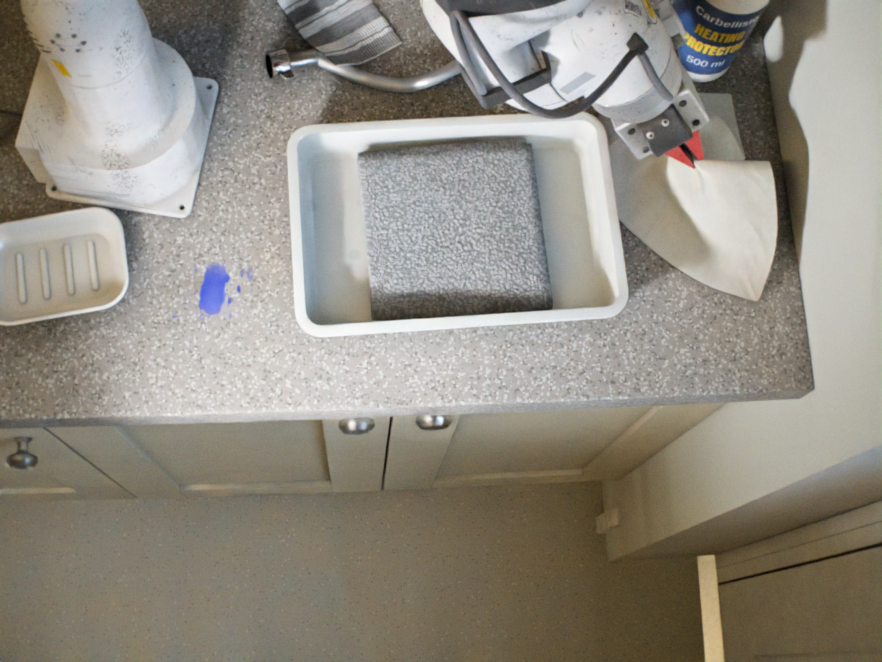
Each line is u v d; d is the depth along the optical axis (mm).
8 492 1580
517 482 1690
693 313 996
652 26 804
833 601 1367
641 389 974
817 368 981
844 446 927
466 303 966
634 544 1660
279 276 977
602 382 973
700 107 881
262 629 1771
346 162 1006
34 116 919
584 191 1015
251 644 1764
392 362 964
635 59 802
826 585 1389
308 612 1784
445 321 941
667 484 1476
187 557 1792
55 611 1752
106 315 956
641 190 1022
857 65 874
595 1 777
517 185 991
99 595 1765
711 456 1289
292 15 1042
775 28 1043
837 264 932
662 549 1674
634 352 982
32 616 1747
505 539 1838
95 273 956
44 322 951
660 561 1846
